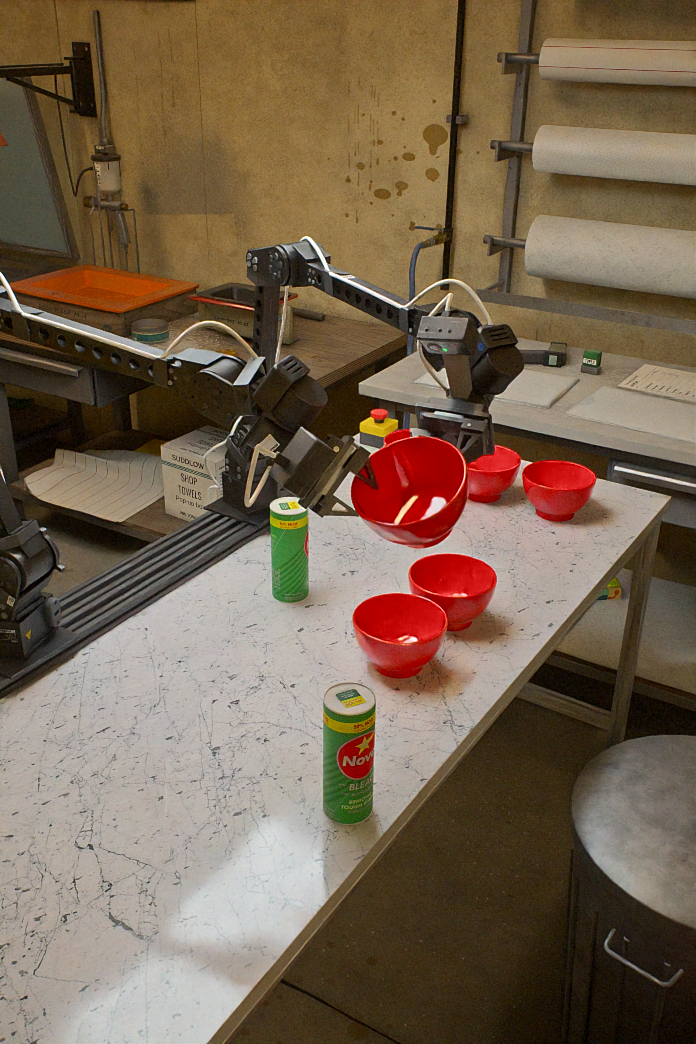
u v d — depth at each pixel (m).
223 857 1.268
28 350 3.333
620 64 2.596
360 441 2.455
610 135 2.688
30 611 1.583
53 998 1.090
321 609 1.786
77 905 1.199
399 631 1.672
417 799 1.381
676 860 1.554
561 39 2.679
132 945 1.150
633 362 2.829
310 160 3.347
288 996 2.033
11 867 1.250
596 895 1.618
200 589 1.841
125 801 1.353
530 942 2.158
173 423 4.128
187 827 1.312
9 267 4.030
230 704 1.541
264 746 1.456
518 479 2.289
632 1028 1.650
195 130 3.532
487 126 3.006
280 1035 1.958
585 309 2.831
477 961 2.113
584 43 2.640
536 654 1.676
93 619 1.699
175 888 1.223
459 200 3.137
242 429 1.963
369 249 3.362
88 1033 1.054
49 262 4.027
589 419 2.433
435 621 1.638
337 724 1.249
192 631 1.718
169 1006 1.082
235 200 3.558
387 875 2.314
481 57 2.939
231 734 1.479
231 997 1.092
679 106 2.725
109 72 3.623
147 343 3.175
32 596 1.567
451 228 3.134
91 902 1.203
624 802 1.664
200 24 3.364
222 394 1.235
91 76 3.660
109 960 1.132
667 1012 1.588
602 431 2.368
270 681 1.595
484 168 3.058
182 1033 1.055
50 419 4.140
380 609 1.664
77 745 1.453
